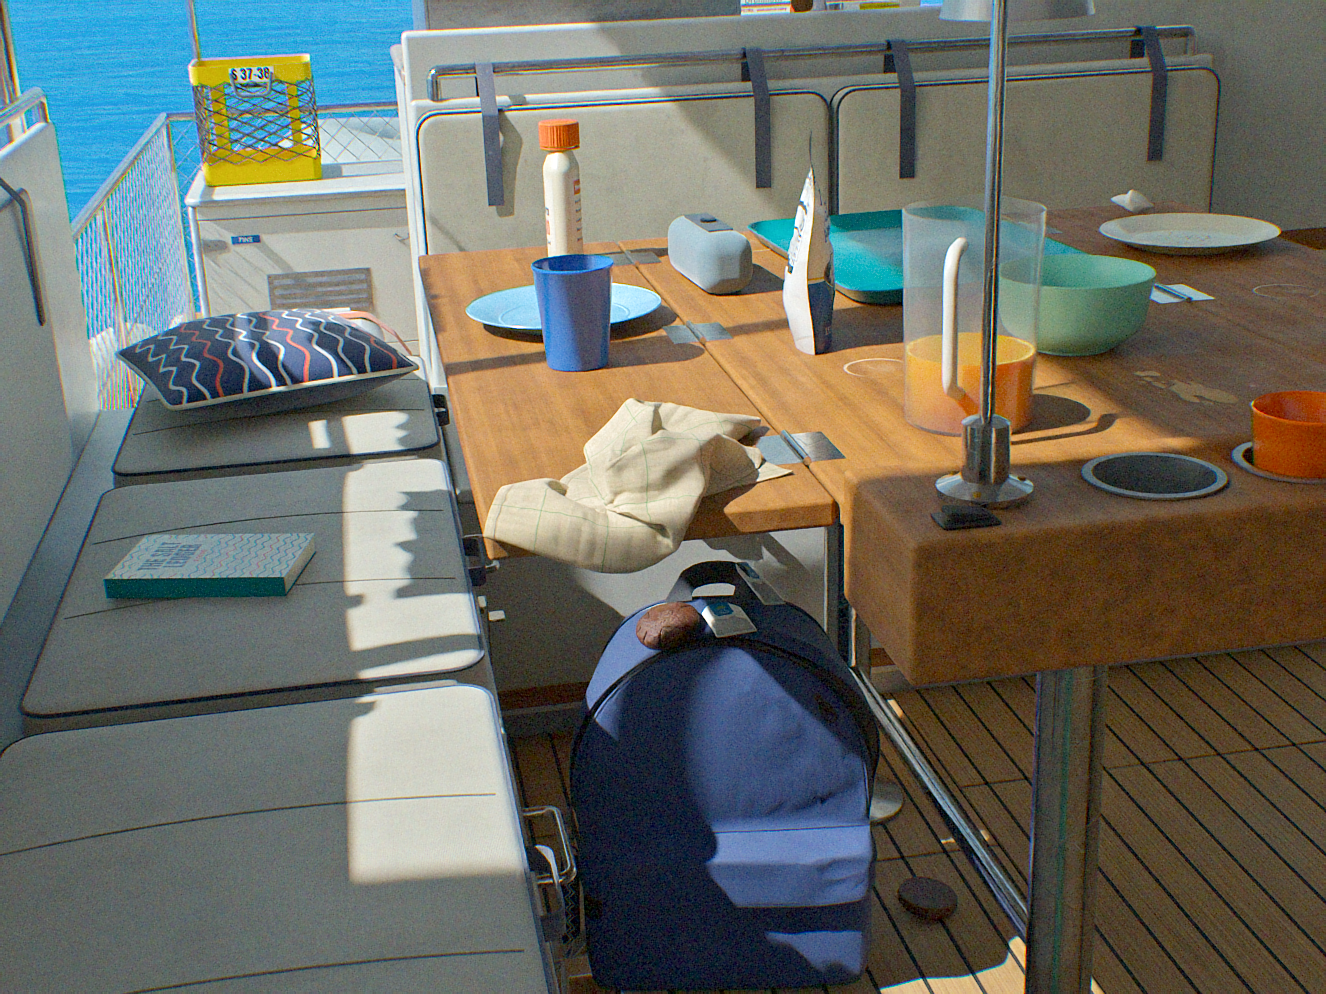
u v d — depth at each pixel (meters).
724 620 1.765
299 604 1.715
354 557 1.839
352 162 4.649
